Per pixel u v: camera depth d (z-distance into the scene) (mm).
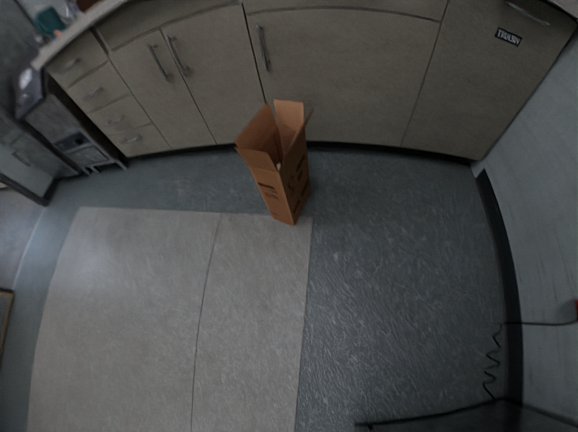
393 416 507
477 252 757
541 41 277
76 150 830
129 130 814
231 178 996
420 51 468
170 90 639
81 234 916
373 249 803
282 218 831
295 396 571
